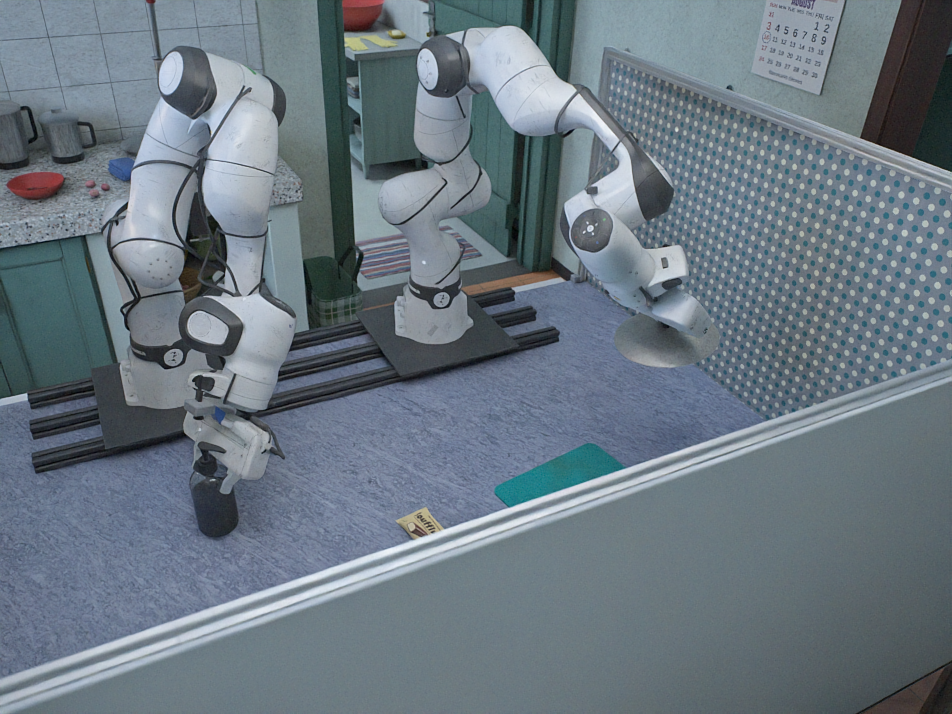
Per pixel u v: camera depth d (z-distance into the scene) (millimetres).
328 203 3193
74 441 1573
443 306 1797
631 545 641
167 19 2598
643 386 1781
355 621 536
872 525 828
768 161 1524
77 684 459
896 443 757
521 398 1732
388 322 1912
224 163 1258
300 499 1454
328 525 1402
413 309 1818
